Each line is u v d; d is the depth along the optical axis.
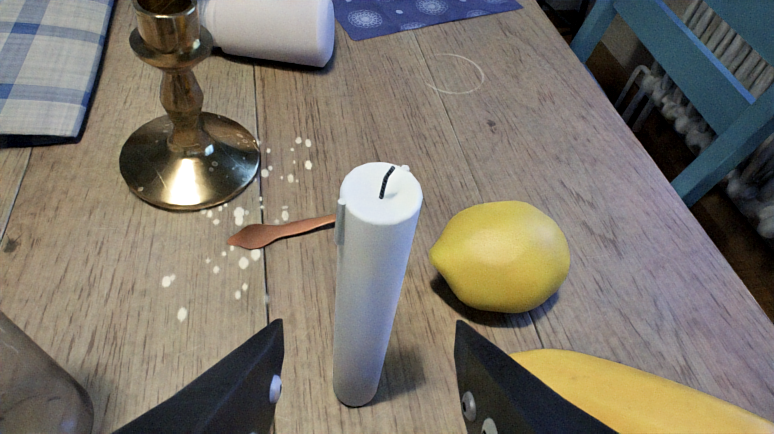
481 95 0.396
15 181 0.301
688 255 0.311
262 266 0.279
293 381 0.240
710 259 0.311
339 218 0.130
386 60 0.415
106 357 0.239
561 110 0.393
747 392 0.257
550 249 0.239
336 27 0.440
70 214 0.289
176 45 0.241
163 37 0.236
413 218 0.128
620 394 0.178
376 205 0.129
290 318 0.260
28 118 0.314
